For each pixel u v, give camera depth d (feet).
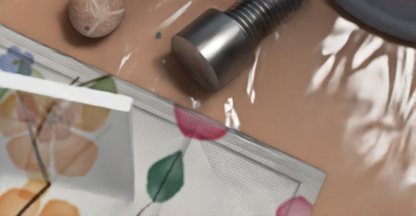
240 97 1.486
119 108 0.864
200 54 1.394
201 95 1.486
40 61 1.488
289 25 1.507
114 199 1.452
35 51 1.491
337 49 1.501
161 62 1.495
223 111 1.482
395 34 1.488
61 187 1.455
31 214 1.448
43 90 0.866
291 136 1.476
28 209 1.449
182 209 1.449
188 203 1.451
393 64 1.497
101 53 1.497
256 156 1.464
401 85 1.492
